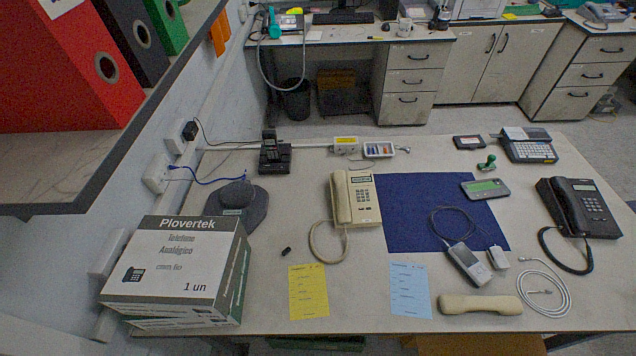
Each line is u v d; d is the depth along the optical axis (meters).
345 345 1.145
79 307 0.602
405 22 1.746
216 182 1.028
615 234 0.807
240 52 1.796
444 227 0.869
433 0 2.101
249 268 0.803
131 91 0.365
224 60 1.498
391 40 1.793
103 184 0.308
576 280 0.750
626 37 1.805
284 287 0.763
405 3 2.215
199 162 1.182
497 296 0.698
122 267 0.617
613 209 0.895
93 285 0.639
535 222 0.872
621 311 0.697
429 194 0.956
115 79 0.336
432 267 0.787
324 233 0.871
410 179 1.004
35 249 0.515
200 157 1.192
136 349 0.774
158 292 0.577
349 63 2.678
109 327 0.658
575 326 0.678
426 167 1.043
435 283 0.757
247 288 0.765
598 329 0.672
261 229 0.888
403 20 1.801
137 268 0.614
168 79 0.441
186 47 0.503
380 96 2.181
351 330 0.688
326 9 2.216
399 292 0.744
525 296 0.724
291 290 0.757
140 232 0.675
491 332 0.677
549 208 0.895
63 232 0.570
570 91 2.103
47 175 0.298
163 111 0.930
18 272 0.487
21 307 0.490
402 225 0.879
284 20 1.964
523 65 2.196
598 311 0.698
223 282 0.606
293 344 1.210
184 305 0.560
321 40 1.829
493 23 1.958
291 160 1.092
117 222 0.716
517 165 1.035
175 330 0.701
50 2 0.259
